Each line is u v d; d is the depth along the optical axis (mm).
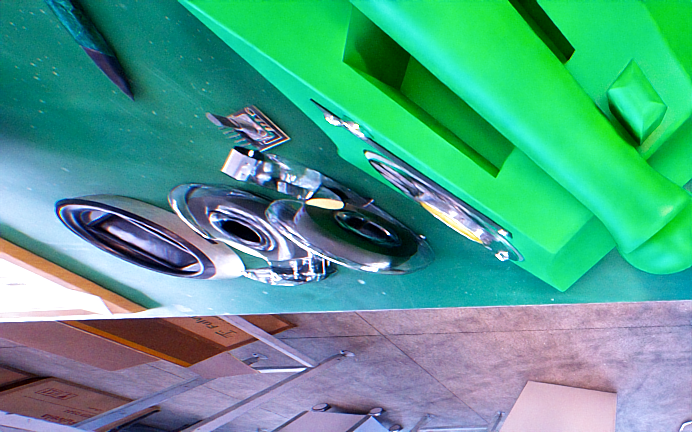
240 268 216
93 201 165
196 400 1601
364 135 78
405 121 73
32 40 123
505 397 1694
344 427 1567
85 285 221
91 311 236
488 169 87
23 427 597
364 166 130
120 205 170
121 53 127
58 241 197
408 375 1462
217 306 249
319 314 1090
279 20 59
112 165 161
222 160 161
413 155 80
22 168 161
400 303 254
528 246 116
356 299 248
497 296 251
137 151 156
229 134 152
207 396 1569
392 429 1925
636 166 74
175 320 849
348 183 173
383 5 51
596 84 69
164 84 135
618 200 78
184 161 161
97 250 203
